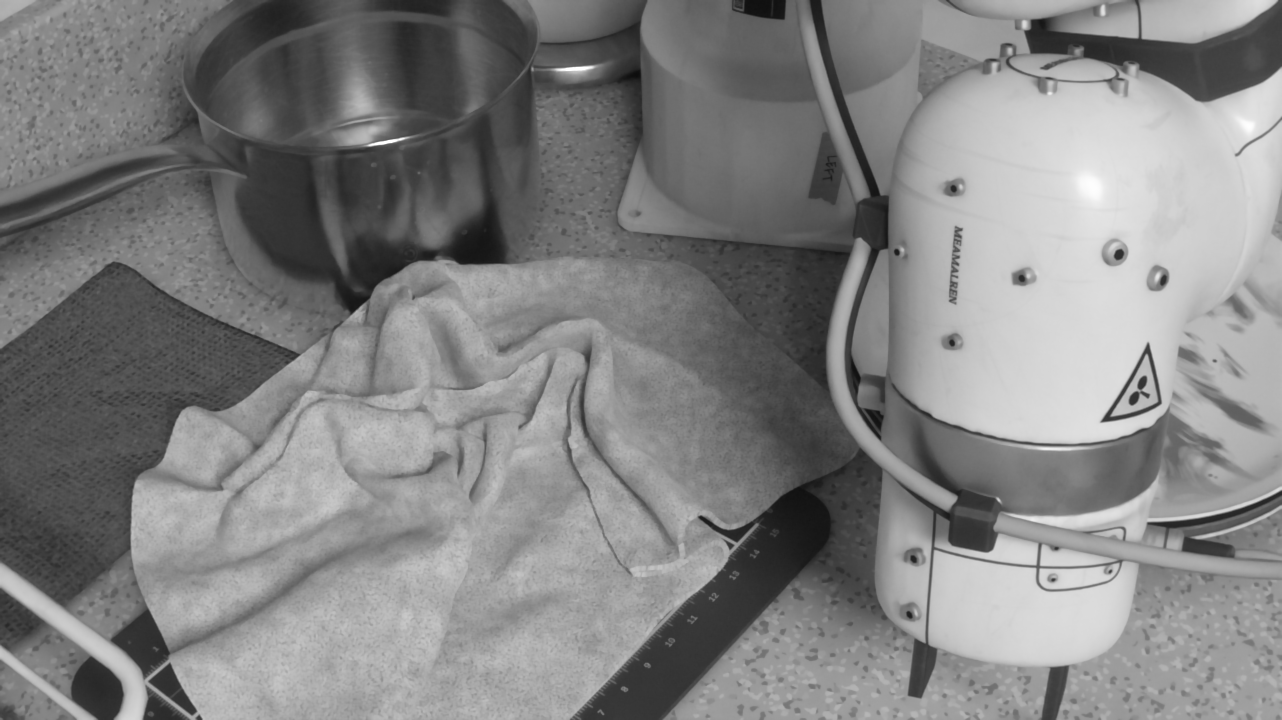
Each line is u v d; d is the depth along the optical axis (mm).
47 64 771
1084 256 404
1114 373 420
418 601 587
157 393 711
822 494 660
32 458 684
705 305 737
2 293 769
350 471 638
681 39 762
